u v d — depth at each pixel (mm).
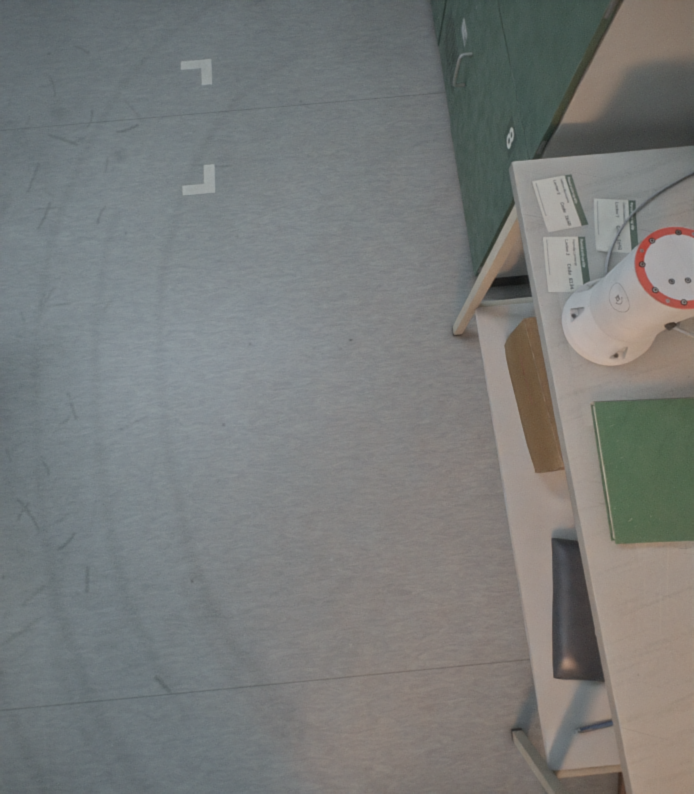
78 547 1622
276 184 1927
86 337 1788
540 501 1405
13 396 1740
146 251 1865
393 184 1923
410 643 1549
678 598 784
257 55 2067
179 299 1820
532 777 1464
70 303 1819
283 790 1460
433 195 1911
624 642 770
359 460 1681
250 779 1467
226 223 1890
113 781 1468
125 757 1482
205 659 1543
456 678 1526
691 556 798
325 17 2110
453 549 1613
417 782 1463
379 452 1686
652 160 966
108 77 2048
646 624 776
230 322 1798
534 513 1397
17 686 1528
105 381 1750
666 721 745
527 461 1431
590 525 810
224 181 1932
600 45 857
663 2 790
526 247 934
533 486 1414
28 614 1576
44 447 1698
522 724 1496
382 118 1992
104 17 2119
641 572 793
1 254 1867
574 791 1455
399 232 1876
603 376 867
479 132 1496
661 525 794
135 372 1757
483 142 1467
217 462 1682
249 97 2020
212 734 1495
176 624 1566
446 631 1557
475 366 1753
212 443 1697
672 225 933
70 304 1818
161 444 1698
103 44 2086
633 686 756
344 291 1822
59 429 1712
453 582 1590
